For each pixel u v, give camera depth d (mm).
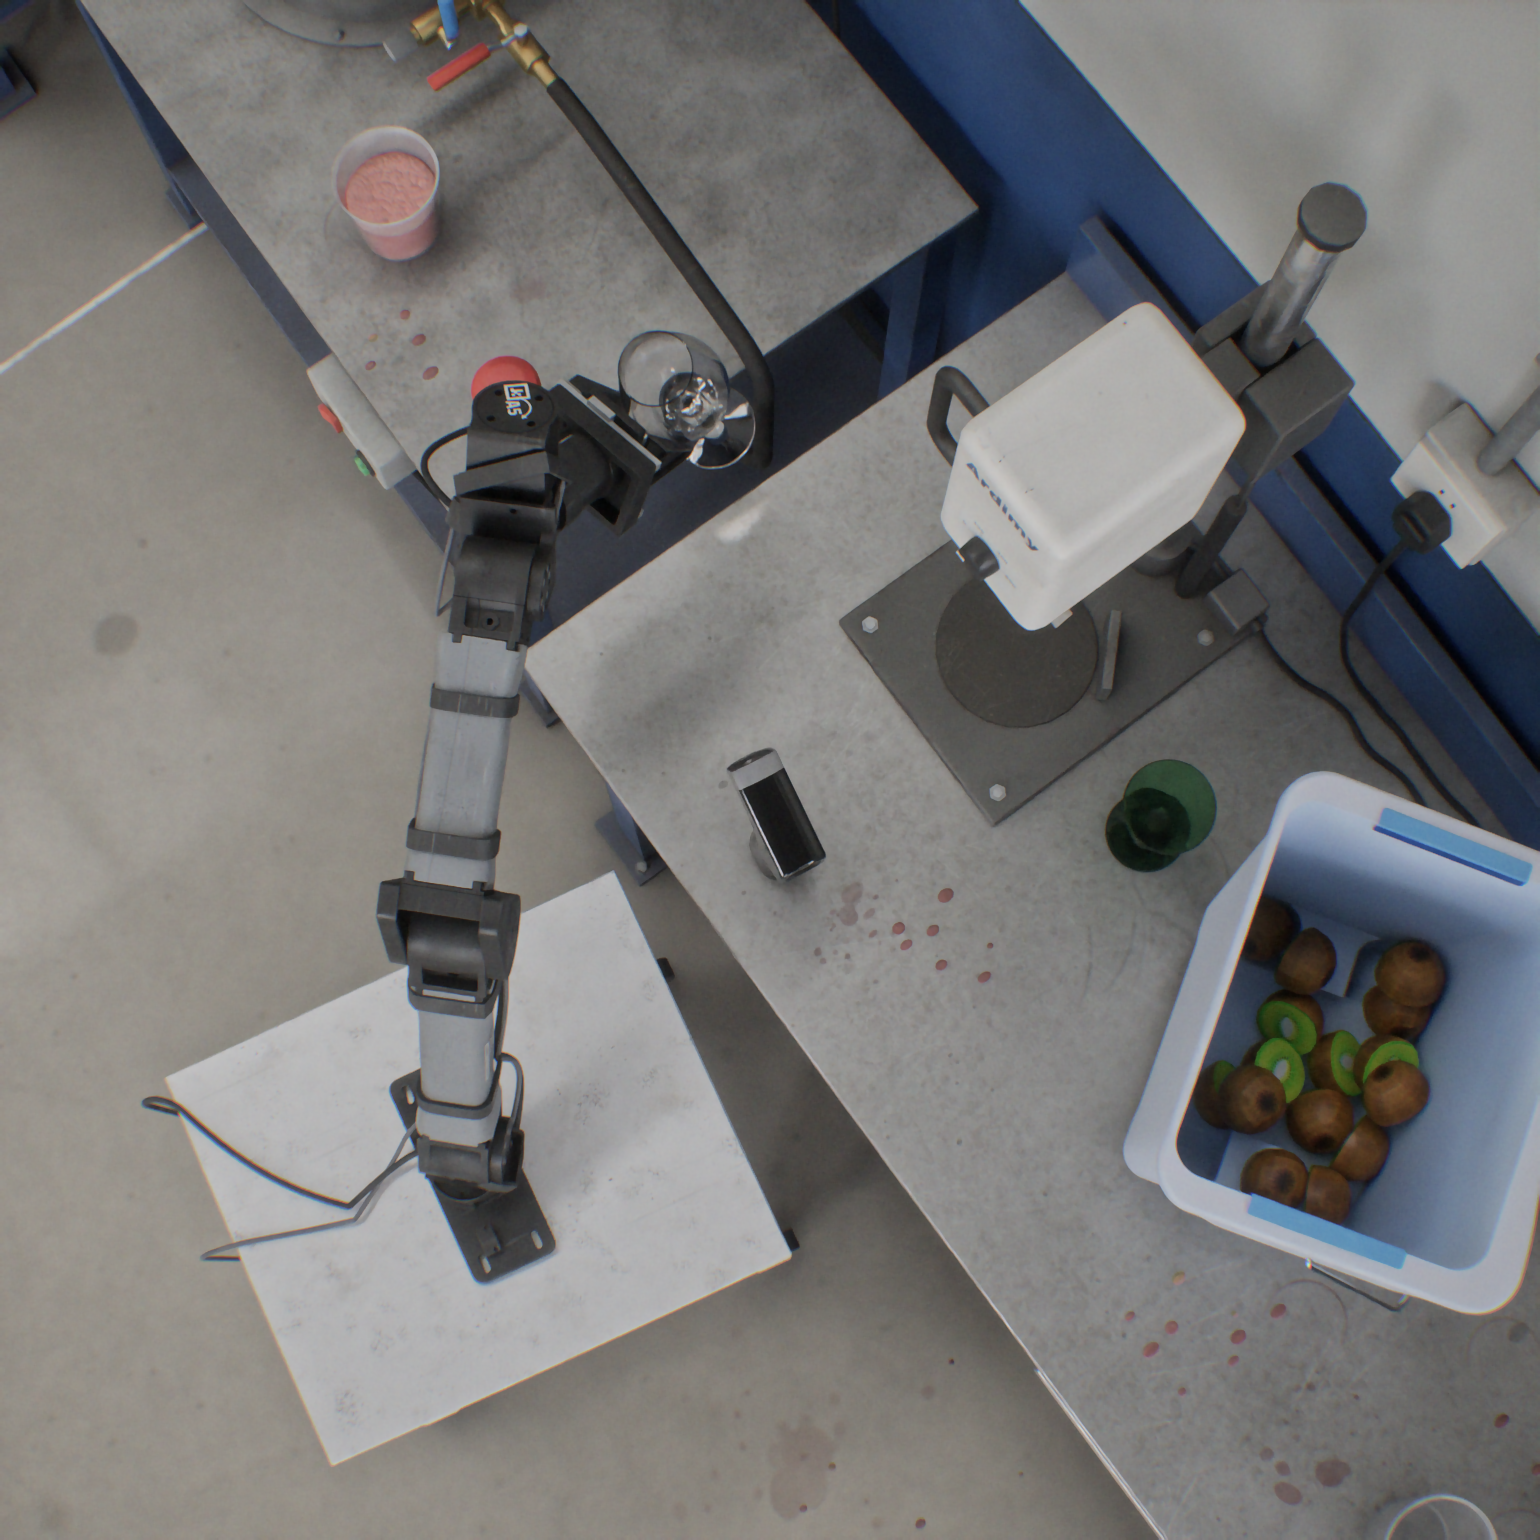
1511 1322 1982
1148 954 2044
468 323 2197
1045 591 1582
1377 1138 1942
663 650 2095
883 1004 2036
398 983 2078
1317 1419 1967
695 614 2102
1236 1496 1954
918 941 2046
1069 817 2067
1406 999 1945
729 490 2761
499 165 2228
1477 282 1589
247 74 2249
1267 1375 1974
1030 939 2046
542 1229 2027
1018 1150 2012
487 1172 1913
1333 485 2022
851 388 2785
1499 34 1373
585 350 2192
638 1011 2074
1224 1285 1989
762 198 2222
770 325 2197
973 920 2050
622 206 2220
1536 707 1932
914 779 2073
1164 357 1526
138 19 2261
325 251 2212
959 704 2078
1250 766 2076
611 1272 2030
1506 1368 1974
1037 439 1515
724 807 2068
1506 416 1672
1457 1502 1952
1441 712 2031
